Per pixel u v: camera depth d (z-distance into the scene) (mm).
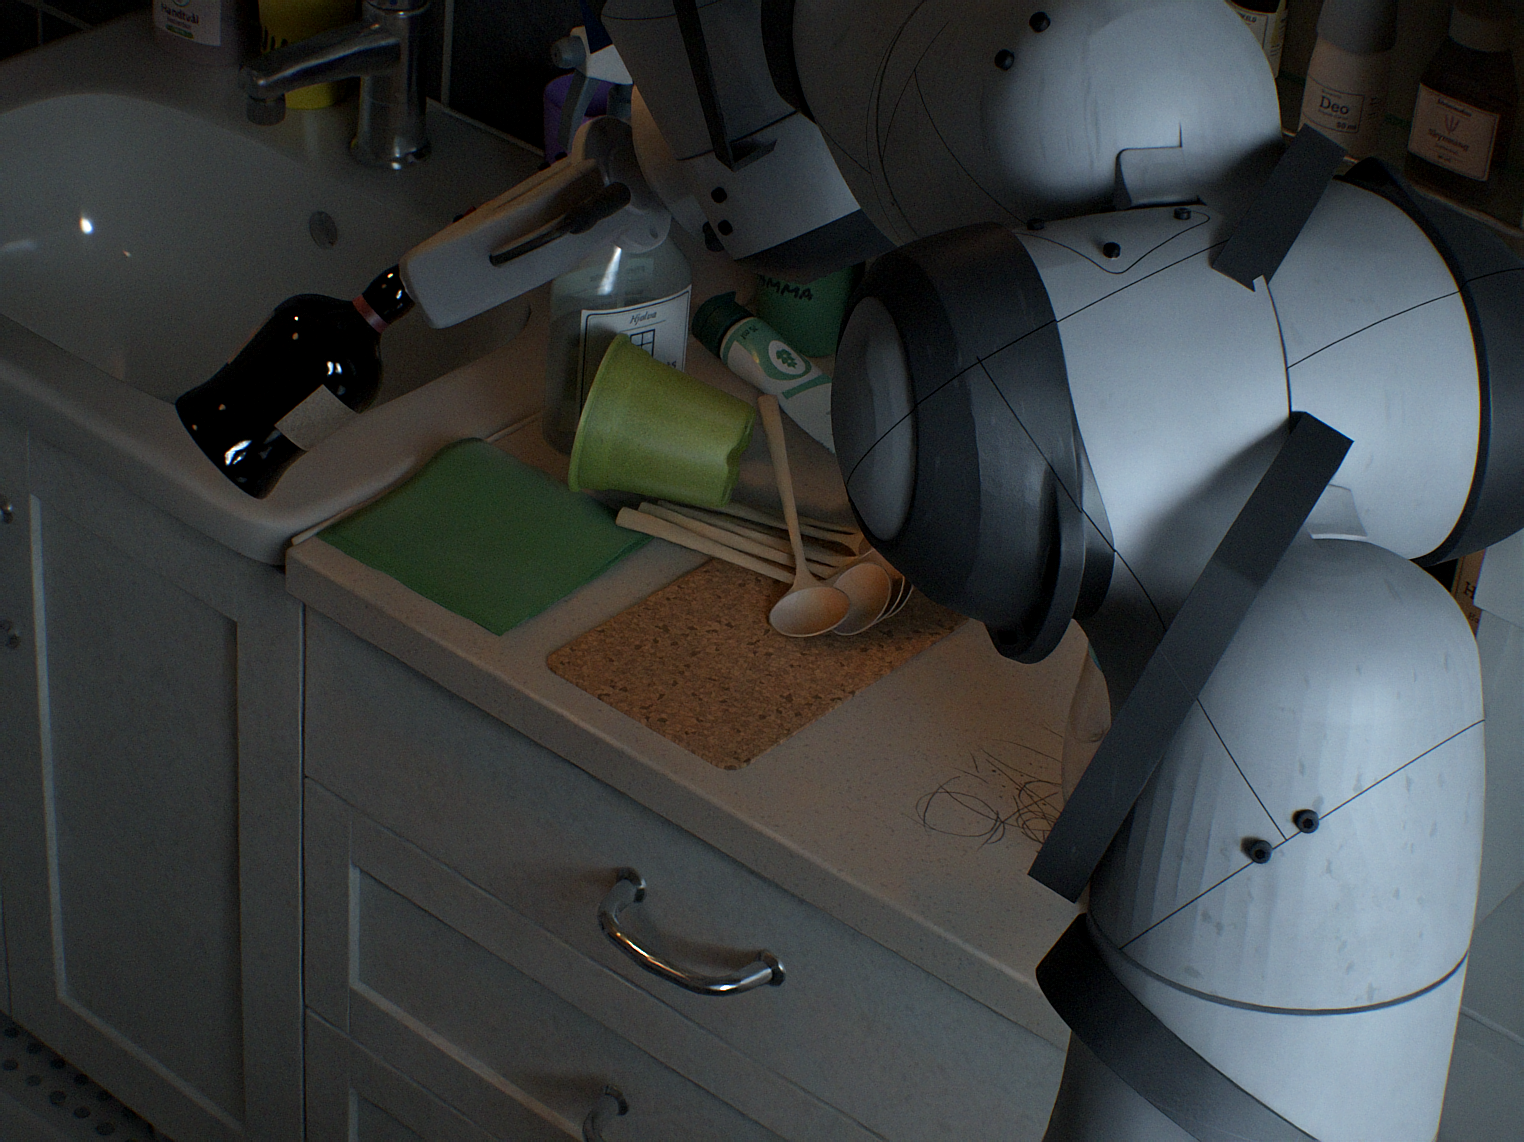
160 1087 2179
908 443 880
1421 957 871
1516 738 1539
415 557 1806
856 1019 1677
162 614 1964
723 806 1653
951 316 872
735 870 1693
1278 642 846
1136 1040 883
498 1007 1894
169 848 2064
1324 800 845
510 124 2252
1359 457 895
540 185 1391
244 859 1995
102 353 2234
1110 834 881
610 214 1371
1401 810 850
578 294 1904
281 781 1935
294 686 1888
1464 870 874
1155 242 896
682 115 1258
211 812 2014
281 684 1895
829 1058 1703
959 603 900
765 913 1691
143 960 2142
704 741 1691
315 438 1485
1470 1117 1561
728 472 1814
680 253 2131
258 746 1936
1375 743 843
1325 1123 882
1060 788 1687
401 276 1467
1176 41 941
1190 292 884
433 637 1754
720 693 1727
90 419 1900
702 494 1823
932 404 871
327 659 1856
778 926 1688
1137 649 881
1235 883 857
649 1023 1792
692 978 1686
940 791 1677
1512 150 1742
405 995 1952
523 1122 1910
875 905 1606
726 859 1694
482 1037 1916
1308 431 879
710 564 1829
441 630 1758
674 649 1757
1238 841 854
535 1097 1905
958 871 1623
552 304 2061
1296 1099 877
